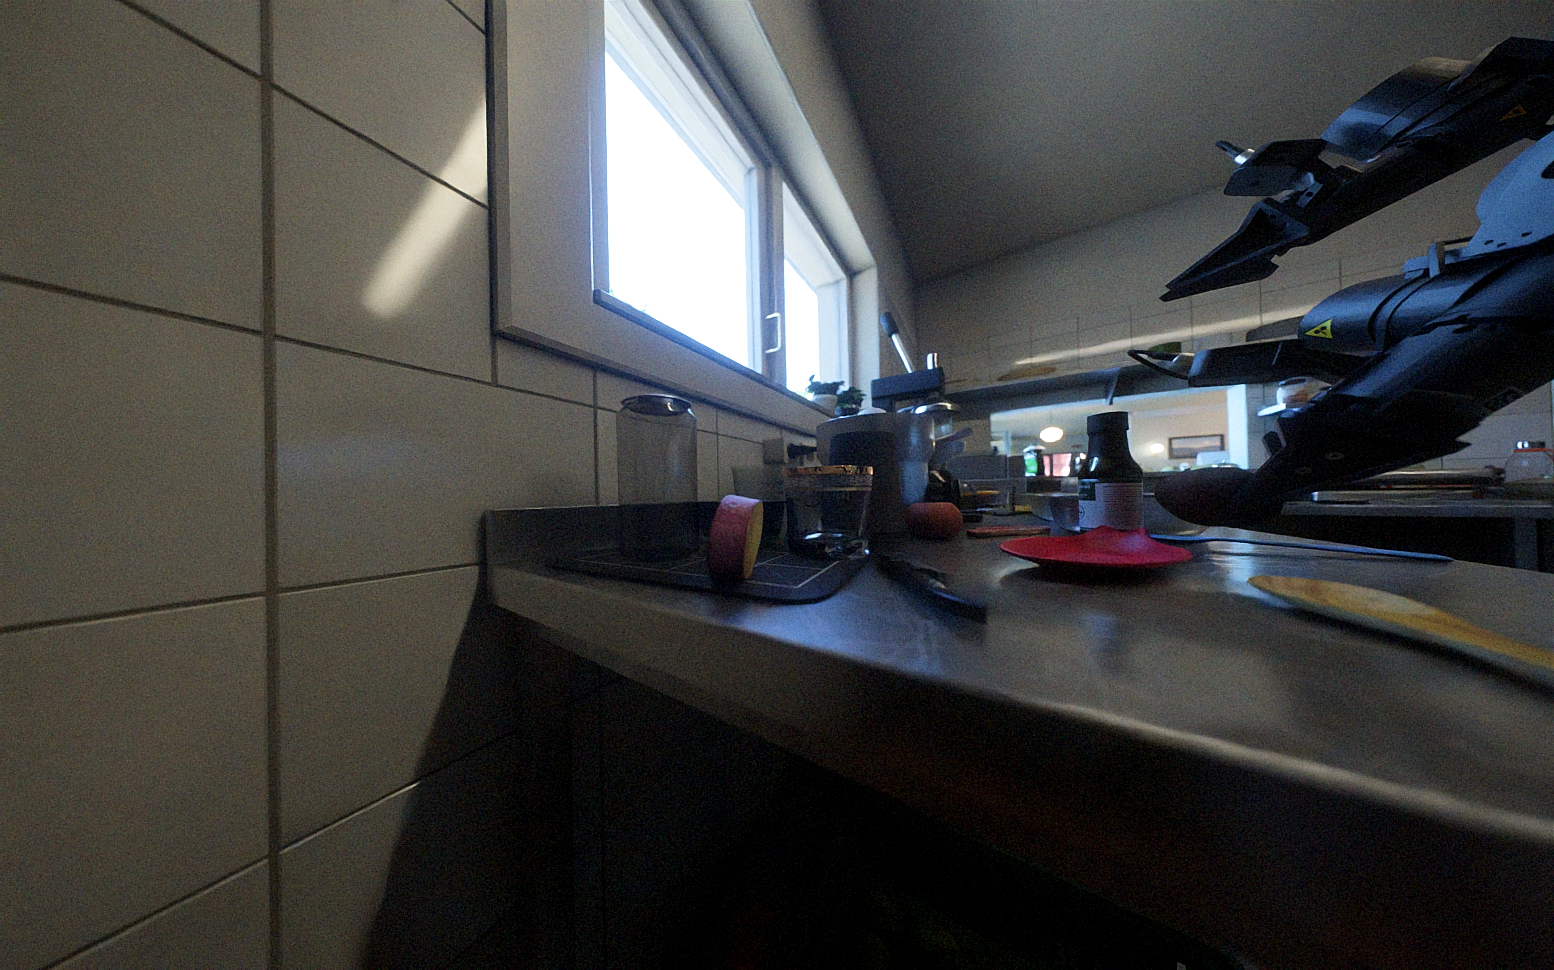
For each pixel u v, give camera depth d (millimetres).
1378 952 60
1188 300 1600
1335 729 75
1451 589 176
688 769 468
